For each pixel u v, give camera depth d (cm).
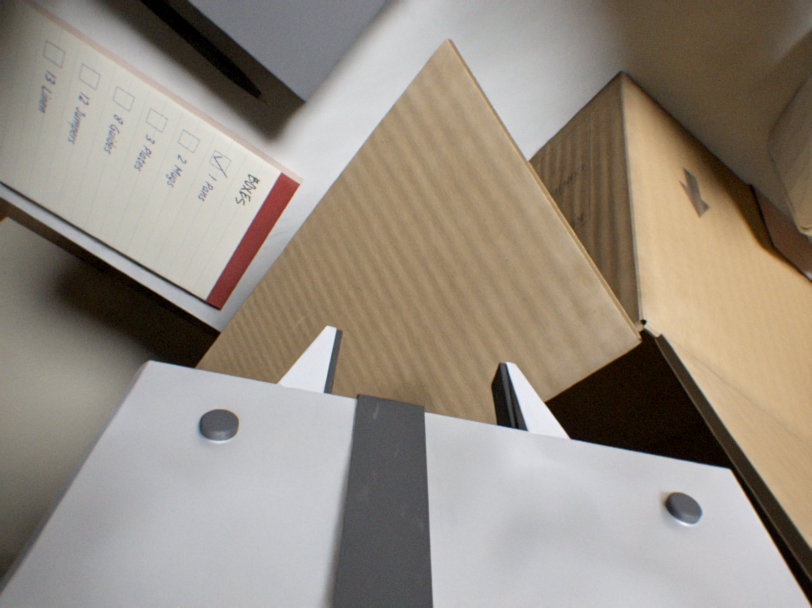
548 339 20.5
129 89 38.1
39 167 43.8
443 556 9.0
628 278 20.5
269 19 29.7
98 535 8.1
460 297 22.8
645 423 49.3
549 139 35.7
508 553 9.4
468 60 33.6
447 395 23.9
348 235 26.6
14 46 37.7
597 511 10.6
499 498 10.3
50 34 36.7
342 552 8.3
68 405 139.2
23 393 135.3
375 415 11.1
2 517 121.4
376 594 7.9
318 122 37.9
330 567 8.5
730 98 32.2
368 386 27.1
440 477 10.4
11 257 149.8
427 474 10.1
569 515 10.3
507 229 21.0
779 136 31.7
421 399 24.9
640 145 27.2
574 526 10.1
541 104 34.4
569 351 20.0
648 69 32.1
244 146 39.4
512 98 34.5
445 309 23.4
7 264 148.4
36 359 140.6
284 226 43.9
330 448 10.3
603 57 32.1
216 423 10.0
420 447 10.7
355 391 27.7
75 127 40.9
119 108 39.2
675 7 29.9
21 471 127.3
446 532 9.4
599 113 31.1
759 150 33.7
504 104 34.8
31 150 42.9
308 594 8.1
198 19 35.1
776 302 26.5
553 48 32.3
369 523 8.9
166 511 8.6
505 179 20.8
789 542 12.1
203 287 48.6
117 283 162.0
